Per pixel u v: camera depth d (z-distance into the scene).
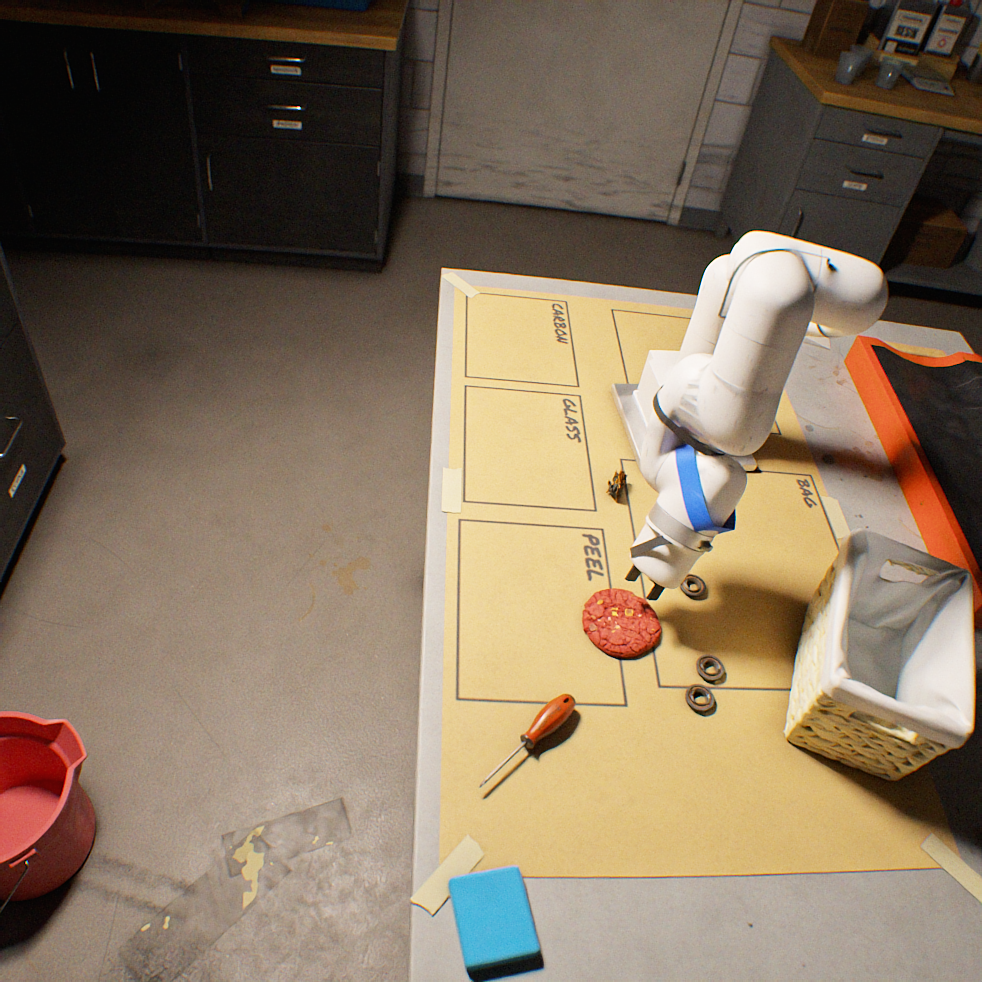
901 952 0.729
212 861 1.533
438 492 1.067
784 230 2.966
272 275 2.937
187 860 1.526
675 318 1.429
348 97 2.478
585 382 1.266
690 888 0.753
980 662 0.987
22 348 1.815
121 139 2.537
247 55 2.362
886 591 0.931
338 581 2.044
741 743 0.868
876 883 0.774
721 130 3.294
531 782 0.809
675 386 0.843
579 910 0.727
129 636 1.850
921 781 0.859
